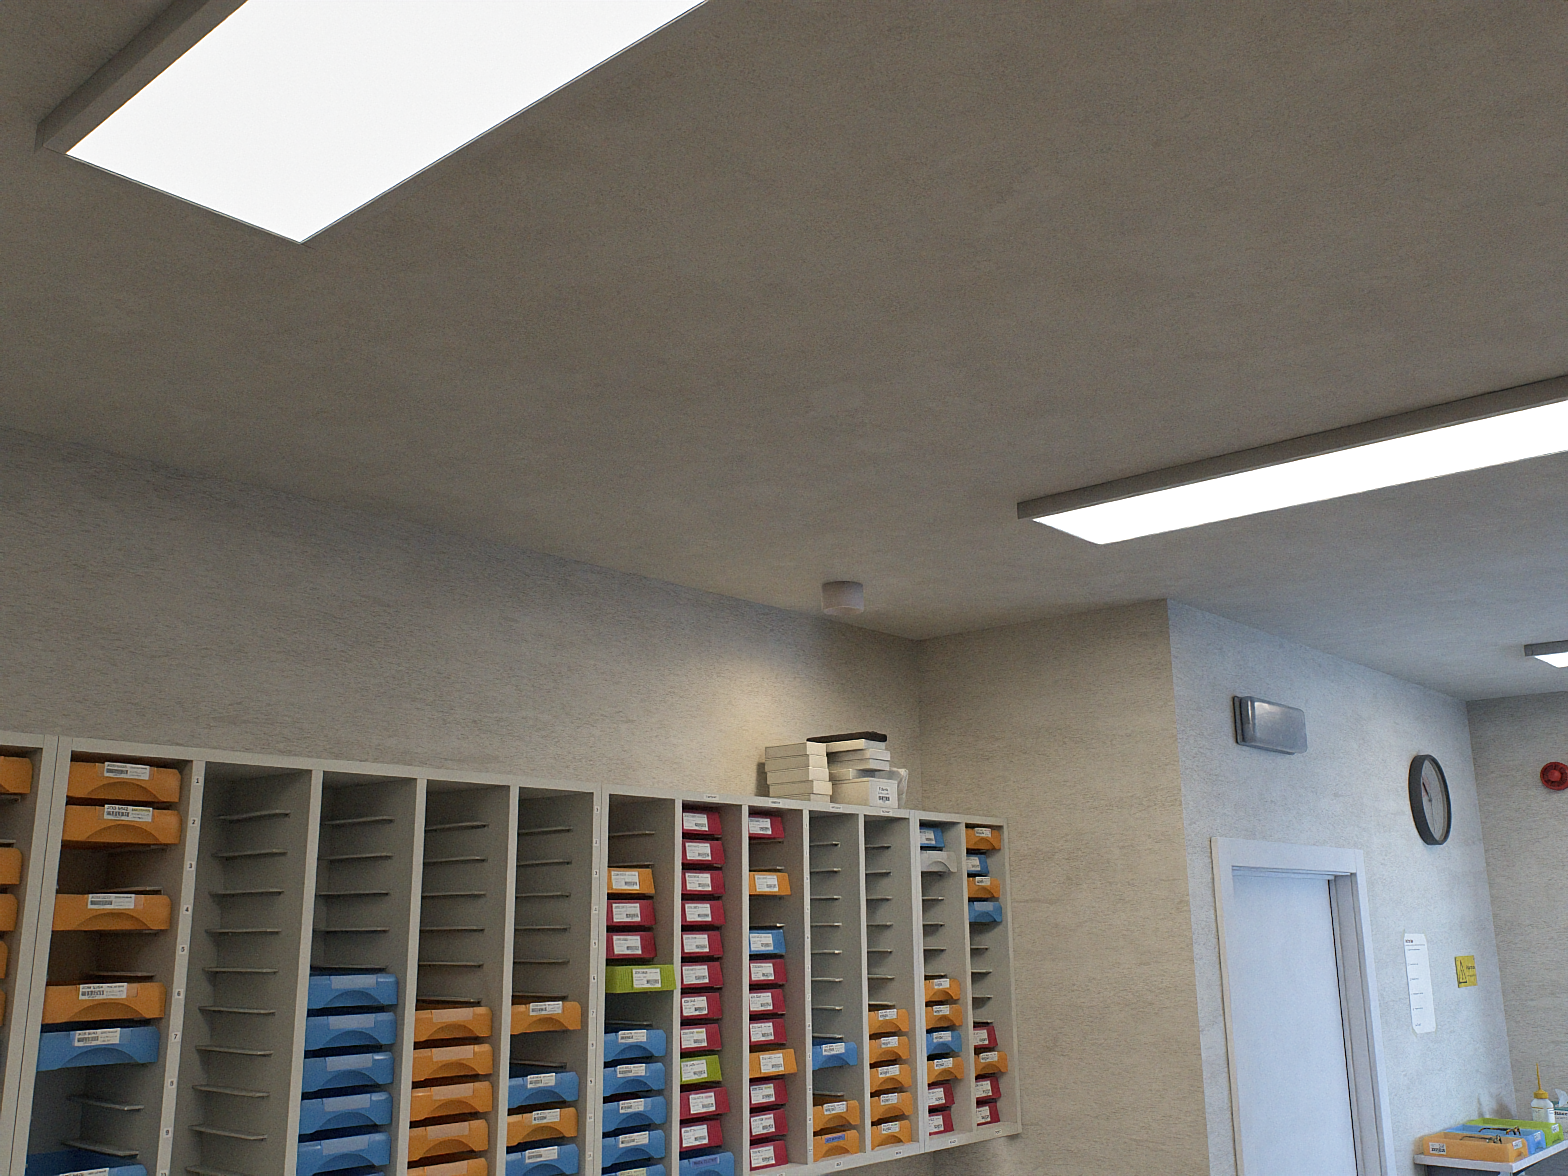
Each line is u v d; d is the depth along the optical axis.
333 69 1.282
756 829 3.082
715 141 1.465
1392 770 4.575
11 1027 1.876
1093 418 2.282
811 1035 3.038
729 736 3.402
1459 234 1.681
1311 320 1.918
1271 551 3.116
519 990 2.738
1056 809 3.656
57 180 1.527
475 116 1.358
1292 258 1.738
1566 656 4.232
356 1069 2.251
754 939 3.019
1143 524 2.778
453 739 2.807
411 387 2.121
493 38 1.240
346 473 2.516
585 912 2.652
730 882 2.979
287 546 2.604
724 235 1.664
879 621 3.792
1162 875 3.432
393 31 1.229
